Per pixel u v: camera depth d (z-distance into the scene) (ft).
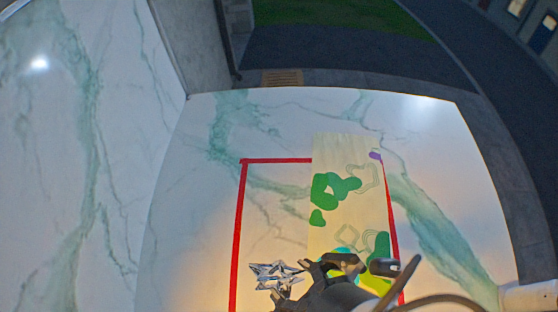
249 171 2.218
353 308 0.468
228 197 2.092
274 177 2.190
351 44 8.433
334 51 8.042
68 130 0.940
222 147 2.353
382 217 2.013
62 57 0.721
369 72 7.382
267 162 2.264
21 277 0.544
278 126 2.483
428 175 2.233
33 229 0.684
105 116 1.297
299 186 2.149
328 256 0.858
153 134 2.047
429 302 0.366
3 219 0.470
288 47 8.137
